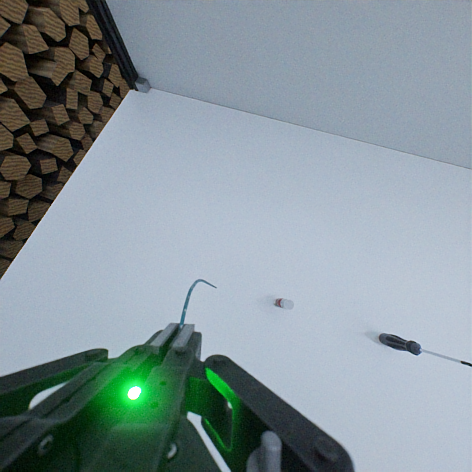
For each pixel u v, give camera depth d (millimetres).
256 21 511
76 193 659
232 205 646
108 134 734
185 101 785
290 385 494
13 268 582
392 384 495
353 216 634
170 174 682
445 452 455
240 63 616
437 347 521
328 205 646
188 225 624
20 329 532
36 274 577
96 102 1276
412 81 521
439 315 545
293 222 628
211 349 518
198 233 616
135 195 657
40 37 923
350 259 592
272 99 689
